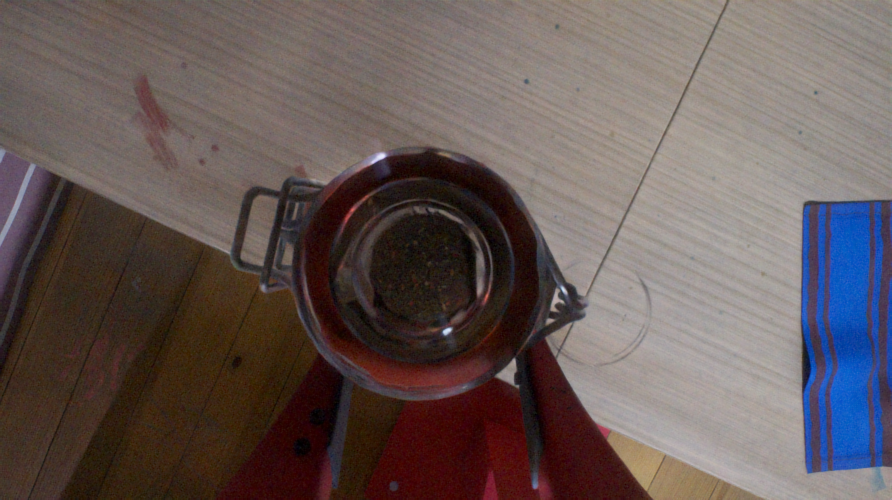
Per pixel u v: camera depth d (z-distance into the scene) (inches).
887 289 16.41
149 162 15.90
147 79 15.75
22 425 52.09
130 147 15.86
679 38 15.95
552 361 5.99
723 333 16.52
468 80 15.92
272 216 16.06
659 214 16.26
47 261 51.18
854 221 16.32
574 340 16.45
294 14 15.71
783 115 16.15
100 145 15.84
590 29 15.89
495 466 42.87
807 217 16.28
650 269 16.36
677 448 16.72
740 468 16.80
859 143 16.24
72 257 51.18
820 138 16.21
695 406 16.65
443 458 52.52
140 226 51.12
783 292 16.48
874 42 16.06
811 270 16.36
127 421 52.27
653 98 16.05
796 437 16.77
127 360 51.90
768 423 16.72
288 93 15.85
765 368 16.61
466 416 52.30
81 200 50.89
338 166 16.01
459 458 52.54
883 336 16.54
